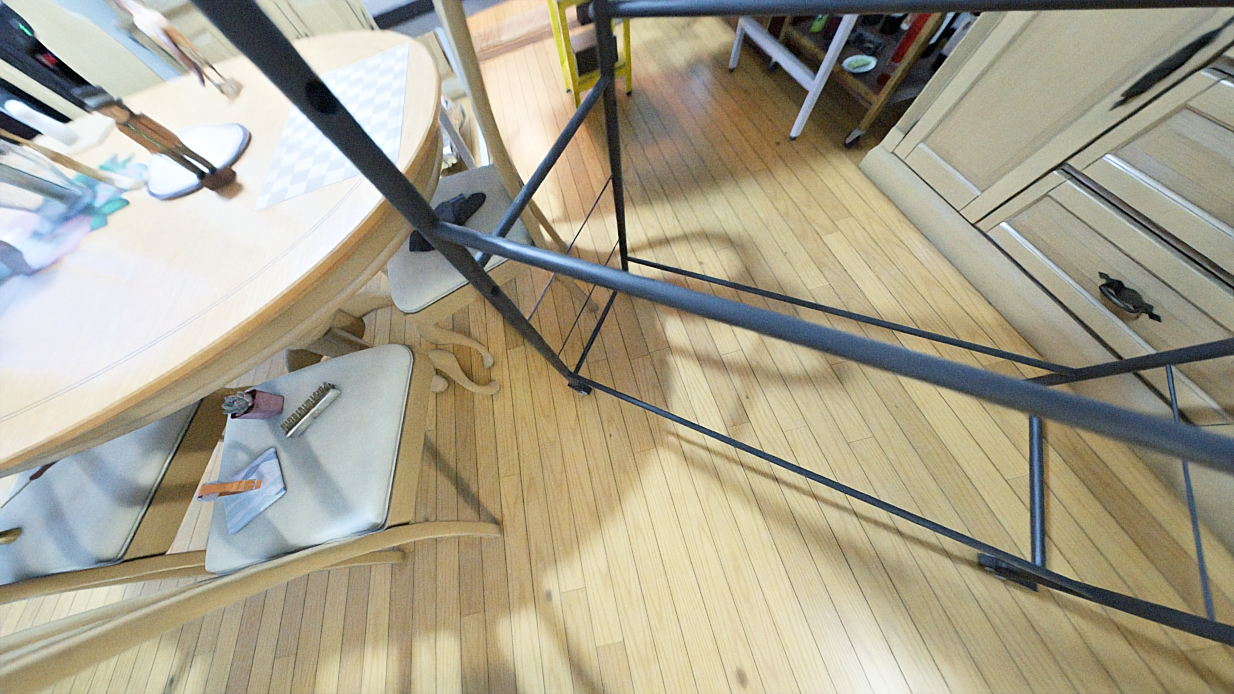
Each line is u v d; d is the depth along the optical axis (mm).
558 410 1020
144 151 611
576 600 802
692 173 1347
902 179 1061
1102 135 660
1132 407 711
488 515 926
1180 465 669
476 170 846
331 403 616
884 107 1085
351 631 867
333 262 383
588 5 1991
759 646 705
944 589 688
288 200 438
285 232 406
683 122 1496
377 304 1109
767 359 964
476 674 778
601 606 788
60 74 1289
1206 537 649
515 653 781
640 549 822
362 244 448
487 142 476
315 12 1522
